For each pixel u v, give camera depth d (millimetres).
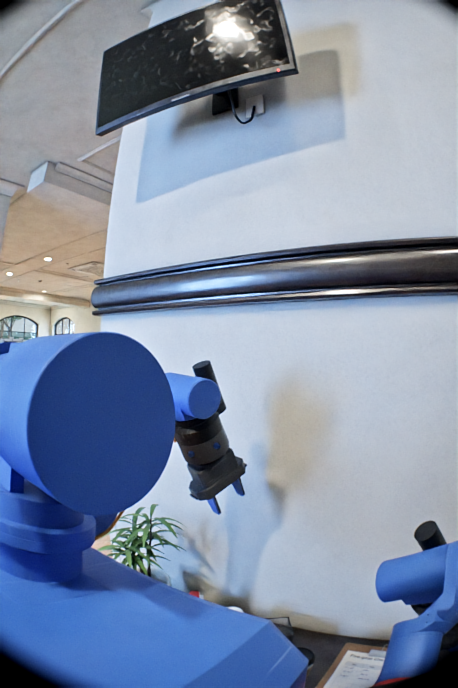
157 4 1130
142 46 732
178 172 923
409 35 587
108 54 784
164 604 120
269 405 750
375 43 640
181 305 856
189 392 551
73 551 120
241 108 834
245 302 773
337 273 669
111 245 1036
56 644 68
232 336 805
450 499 537
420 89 592
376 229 655
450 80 548
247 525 754
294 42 760
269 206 778
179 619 108
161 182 952
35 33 1171
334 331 691
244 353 788
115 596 118
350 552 626
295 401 722
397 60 614
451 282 569
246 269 772
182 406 563
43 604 91
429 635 213
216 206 850
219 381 815
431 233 597
